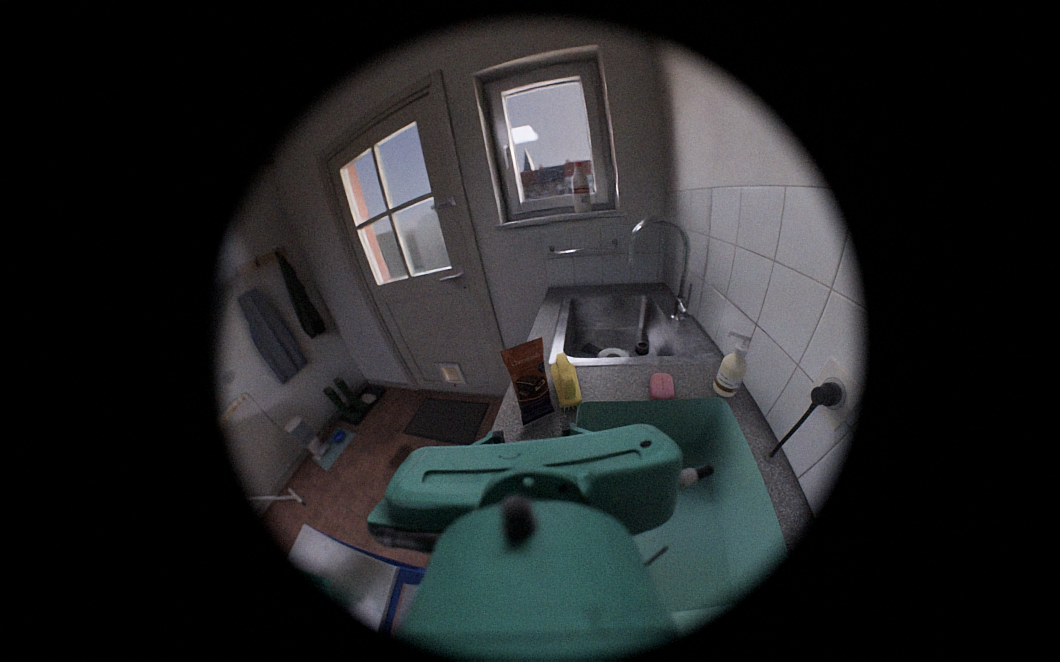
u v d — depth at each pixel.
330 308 1.688
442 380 1.871
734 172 0.354
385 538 0.079
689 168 0.563
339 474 1.235
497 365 1.638
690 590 0.159
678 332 0.657
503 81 0.721
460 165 0.917
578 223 1.002
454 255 1.214
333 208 1.095
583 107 0.767
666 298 0.878
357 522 0.939
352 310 1.634
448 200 1.013
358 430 1.629
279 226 1.141
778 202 0.250
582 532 0.054
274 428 1.131
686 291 0.771
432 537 0.083
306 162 0.915
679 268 0.816
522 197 1.091
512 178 1.010
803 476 0.203
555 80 0.685
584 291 1.069
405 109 0.748
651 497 0.098
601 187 0.962
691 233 0.659
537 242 1.094
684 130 0.507
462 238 1.133
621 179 0.844
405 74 0.623
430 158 0.908
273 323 1.179
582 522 0.059
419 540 0.080
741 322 0.438
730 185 0.386
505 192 1.076
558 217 0.986
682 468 0.315
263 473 0.941
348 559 0.297
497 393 1.821
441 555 0.051
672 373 0.517
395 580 0.285
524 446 0.158
